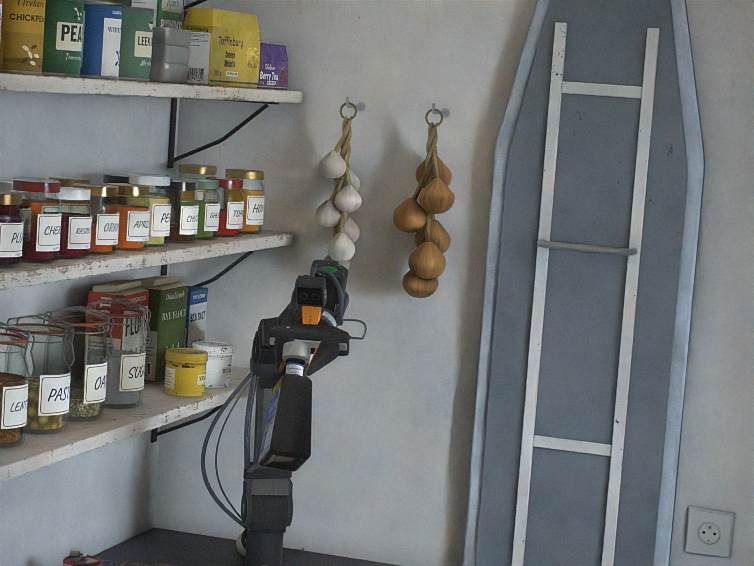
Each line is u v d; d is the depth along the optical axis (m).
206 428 3.517
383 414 3.402
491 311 3.279
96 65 2.663
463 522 3.369
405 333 3.376
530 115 3.224
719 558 3.226
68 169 3.091
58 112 3.038
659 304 3.178
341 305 2.834
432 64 3.321
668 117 3.148
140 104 3.325
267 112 3.428
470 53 3.298
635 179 3.165
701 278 3.198
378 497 3.417
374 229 3.380
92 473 3.290
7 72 2.451
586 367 3.227
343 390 3.423
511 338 3.265
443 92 3.319
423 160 3.340
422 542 3.397
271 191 3.438
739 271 3.177
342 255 3.287
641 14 3.149
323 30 3.382
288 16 3.401
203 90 2.967
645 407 3.199
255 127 3.438
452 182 3.326
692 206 3.153
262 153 3.438
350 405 3.421
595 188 3.197
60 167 3.063
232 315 3.482
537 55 3.212
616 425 3.208
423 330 3.365
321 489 3.452
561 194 3.217
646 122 3.152
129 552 3.355
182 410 3.016
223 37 3.104
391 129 3.355
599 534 3.242
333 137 3.391
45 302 3.061
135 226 2.842
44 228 2.569
